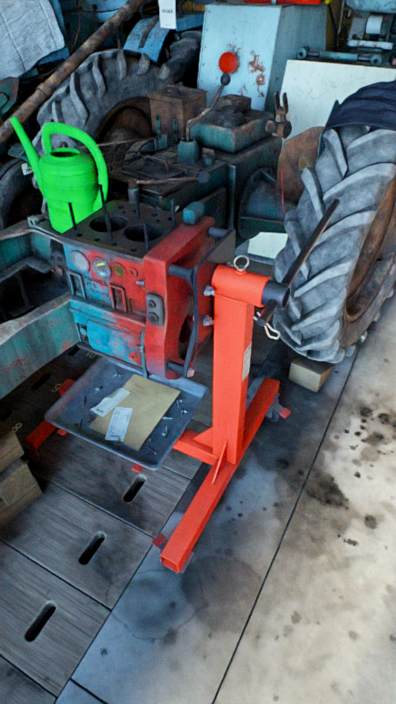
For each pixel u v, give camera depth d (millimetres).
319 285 1516
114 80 2081
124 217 1171
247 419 1640
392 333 2255
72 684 1203
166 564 1320
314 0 2459
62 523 1547
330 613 1326
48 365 2121
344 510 1568
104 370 1823
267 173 2028
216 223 1885
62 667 1233
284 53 2590
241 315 1083
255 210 1991
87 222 1147
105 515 1568
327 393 1968
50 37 2592
